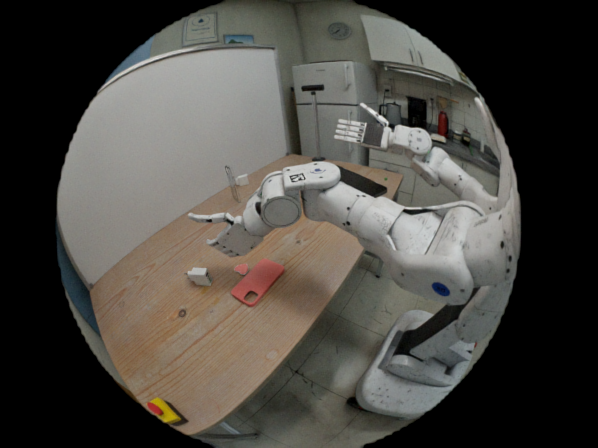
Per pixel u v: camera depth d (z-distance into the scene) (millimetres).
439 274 191
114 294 534
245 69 886
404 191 1584
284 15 1329
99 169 517
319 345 1100
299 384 912
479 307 240
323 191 374
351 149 1545
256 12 1092
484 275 146
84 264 518
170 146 755
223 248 507
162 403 224
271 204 387
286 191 375
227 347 407
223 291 541
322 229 708
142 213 739
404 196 1607
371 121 1662
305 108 1606
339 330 1162
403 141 491
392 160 1514
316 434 619
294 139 2191
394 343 813
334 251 618
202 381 333
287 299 504
